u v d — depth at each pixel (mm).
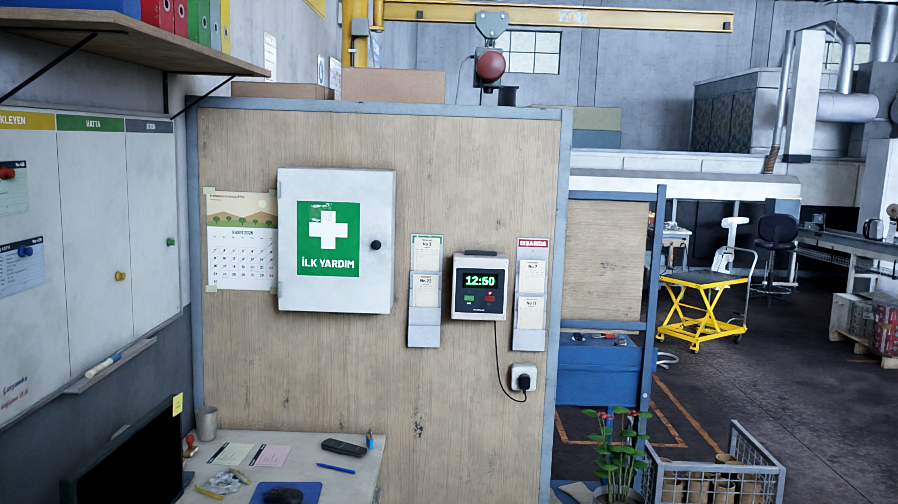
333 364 2317
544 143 2196
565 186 2221
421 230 2242
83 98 1578
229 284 2269
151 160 1913
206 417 2217
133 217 1815
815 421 4463
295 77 3698
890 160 7665
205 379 2326
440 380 2327
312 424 2352
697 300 7915
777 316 7280
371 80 2268
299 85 2269
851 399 4888
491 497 2397
